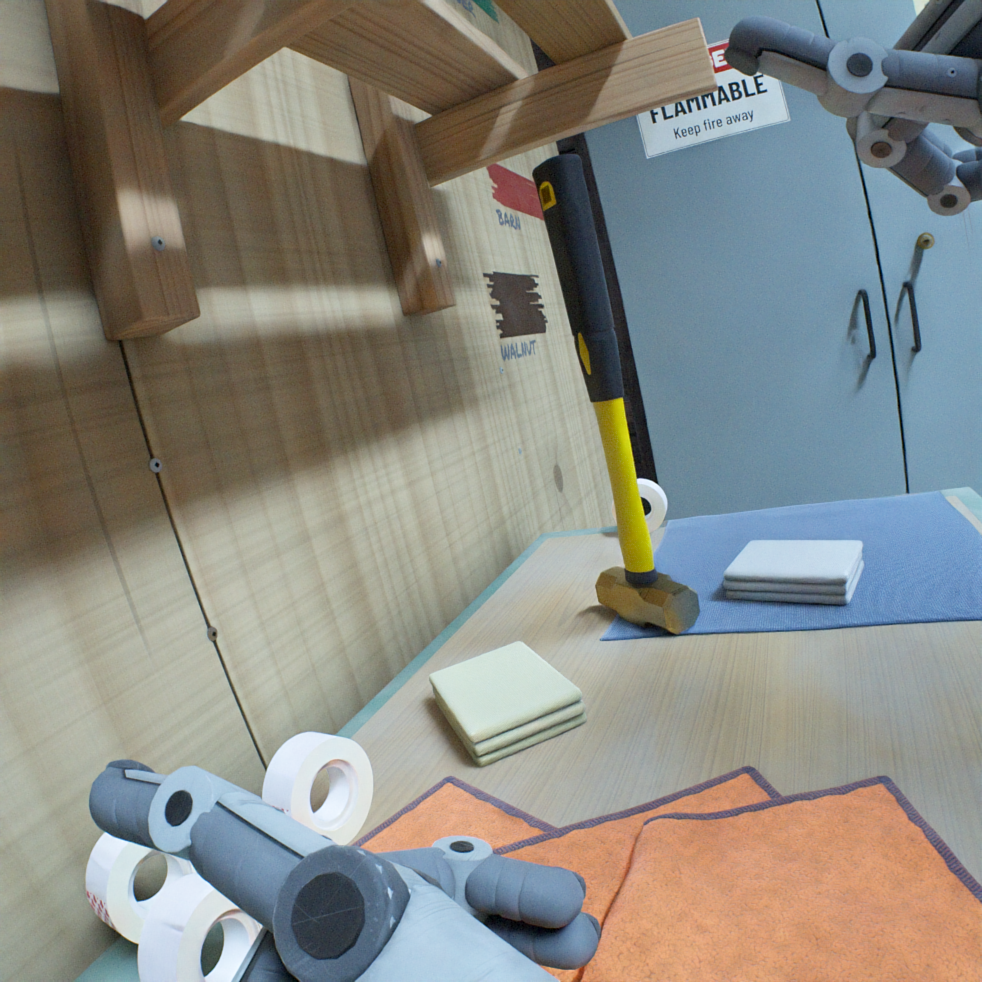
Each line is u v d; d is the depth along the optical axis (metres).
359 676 0.440
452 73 0.448
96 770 0.255
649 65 0.441
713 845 0.211
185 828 0.096
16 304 0.245
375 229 0.525
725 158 0.983
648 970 0.160
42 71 0.251
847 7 0.826
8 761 0.218
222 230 0.367
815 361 1.022
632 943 0.168
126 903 0.203
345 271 0.481
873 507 0.524
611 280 1.536
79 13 0.241
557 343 0.925
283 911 0.078
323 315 0.452
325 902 0.077
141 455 0.304
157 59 0.273
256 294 0.391
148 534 0.303
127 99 0.262
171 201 0.289
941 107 0.134
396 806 0.288
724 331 1.071
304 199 0.442
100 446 0.283
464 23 0.393
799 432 1.067
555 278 0.959
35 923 0.210
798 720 0.279
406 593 0.506
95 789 0.111
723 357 1.085
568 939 0.124
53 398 0.261
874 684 0.288
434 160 0.535
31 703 0.233
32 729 0.231
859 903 0.167
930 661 0.290
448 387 0.611
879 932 0.153
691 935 0.171
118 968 0.203
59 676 0.248
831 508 0.548
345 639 0.432
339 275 0.473
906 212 0.892
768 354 1.052
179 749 0.299
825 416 1.041
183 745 0.302
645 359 1.142
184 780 0.103
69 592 0.259
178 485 0.324
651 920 0.176
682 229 1.048
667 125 0.990
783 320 1.025
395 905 0.075
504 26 0.915
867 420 1.013
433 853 0.132
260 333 0.392
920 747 0.235
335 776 0.281
